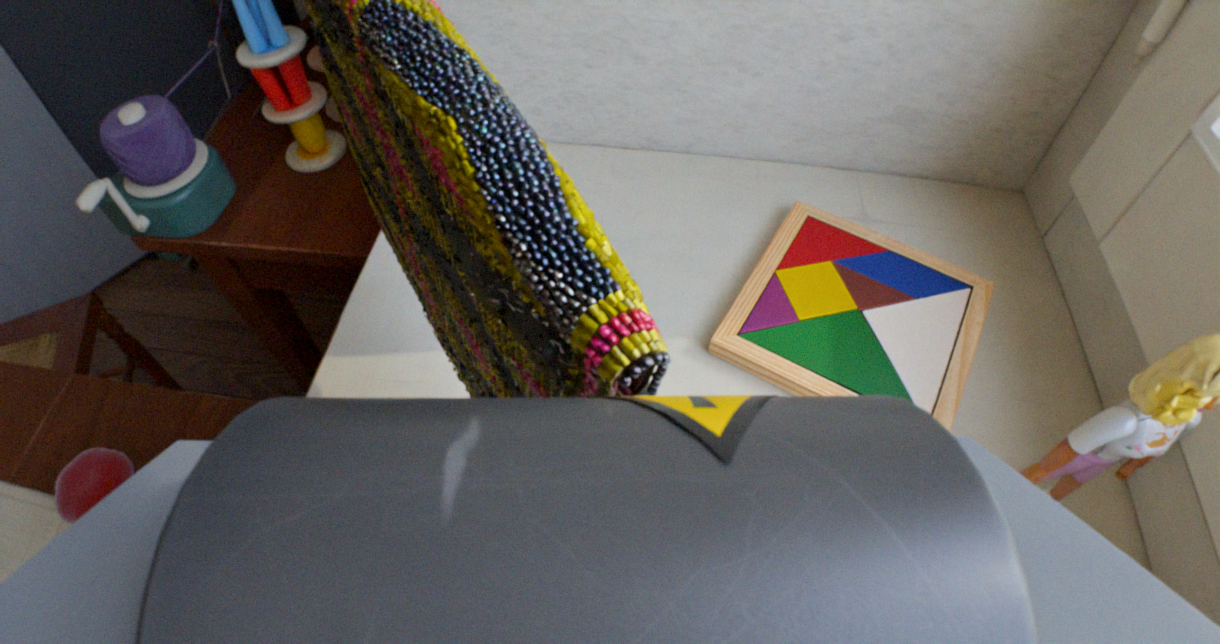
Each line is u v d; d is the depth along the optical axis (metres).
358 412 0.051
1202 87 0.234
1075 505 0.280
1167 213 0.256
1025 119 0.368
